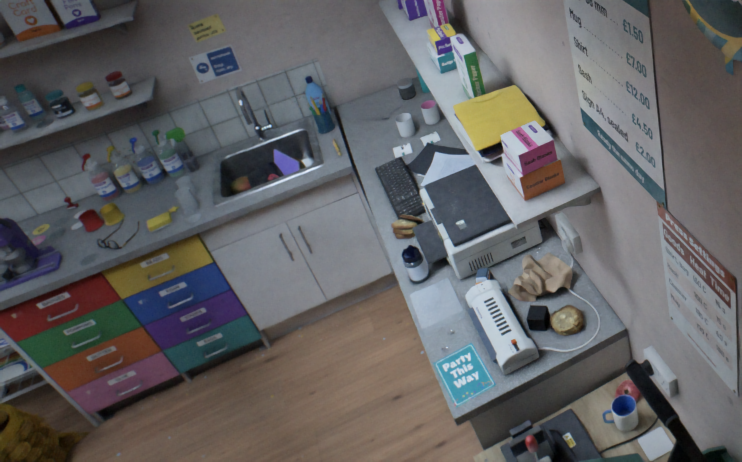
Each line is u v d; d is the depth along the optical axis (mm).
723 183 1225
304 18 3209
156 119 2971
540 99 2113
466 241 2347
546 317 2190
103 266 2540
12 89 2584
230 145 3226
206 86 3059
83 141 2817
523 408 2068
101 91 2790
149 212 2799
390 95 3541
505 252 2450
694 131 1254
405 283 2392
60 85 2684
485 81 2402
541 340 2154
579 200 1849
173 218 2756
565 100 1885
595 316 2229
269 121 3240
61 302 2527
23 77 2591
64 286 2510
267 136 3262
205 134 3136
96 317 2634
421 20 2886
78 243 2639
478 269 2370
